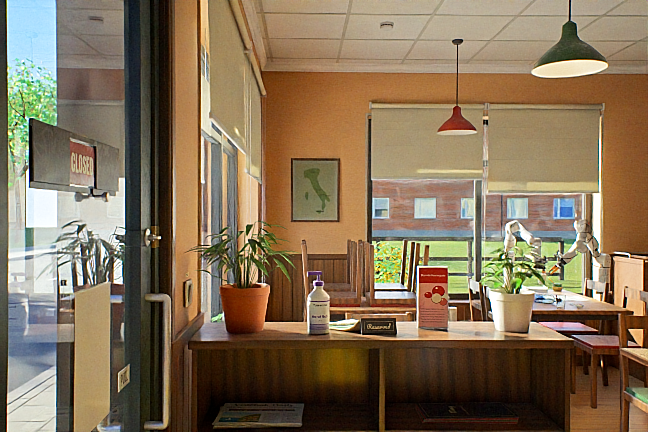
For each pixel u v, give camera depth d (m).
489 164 5.644
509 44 4.974
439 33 4.669
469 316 5.681
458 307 5.677
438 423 1.977
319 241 5.630
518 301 2.004
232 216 4.987
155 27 1.663
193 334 2.034
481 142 5.641
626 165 5.728
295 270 5.621
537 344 1.910
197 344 1.872
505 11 4.173
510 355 2.203
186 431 2.025
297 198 5.603
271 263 5.614
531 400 2.199
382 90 5.642
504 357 2.202
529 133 5.659
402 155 5.614
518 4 4.038
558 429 1.935
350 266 5.012
